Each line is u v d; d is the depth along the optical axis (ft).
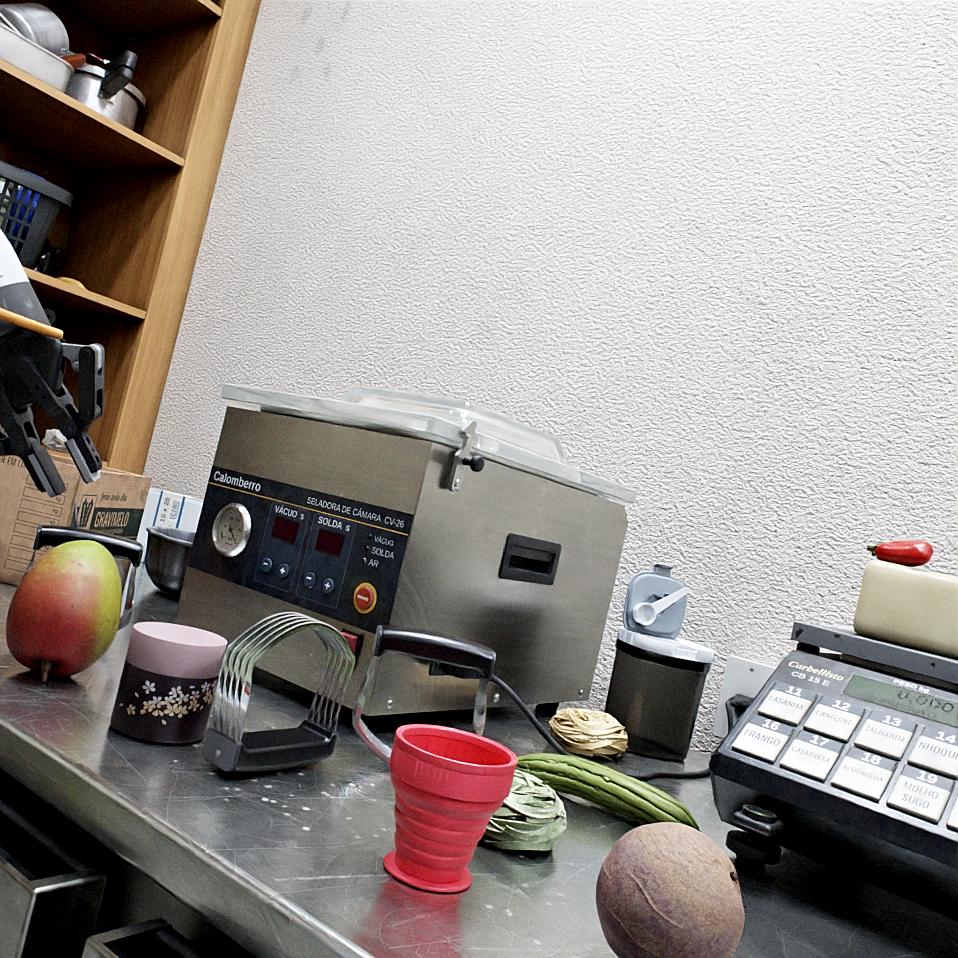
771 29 4.804
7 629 2.777
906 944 2.245
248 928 1.739
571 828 2.538
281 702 3.178
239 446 3.619
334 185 6.618
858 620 2.960
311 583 3.237
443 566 3.205
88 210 7.967
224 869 1.808
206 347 7.172
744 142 4.783
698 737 4.383
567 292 5.270
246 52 7.508
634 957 1.679
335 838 2.072
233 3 7.337
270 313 6.789
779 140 4.670
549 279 5.360
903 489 4.043
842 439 4.233
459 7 6.187
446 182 5.977
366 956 1.584
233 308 7.058
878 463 4.123
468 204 5.831
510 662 3.669
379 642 2.682
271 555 3.396
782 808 2.427
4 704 2.467
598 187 5.271
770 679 2.794
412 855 1.928
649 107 5.162
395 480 3.111
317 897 1.758
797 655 2.875
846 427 4.231
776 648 4.243
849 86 4.505
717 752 2.578
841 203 4.427
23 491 4.177
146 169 7.516
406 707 3.164
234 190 7.315
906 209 4.244
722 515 4.504
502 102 5.813
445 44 6.204
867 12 4.516
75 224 8.057
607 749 3.429
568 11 5.627
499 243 5.628
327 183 6.667
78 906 1.990
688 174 4.943
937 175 4.189
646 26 5.270
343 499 3.231
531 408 5.277
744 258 4.670
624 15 5.374
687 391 4.727
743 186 4.743
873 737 2.486
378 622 3.040
